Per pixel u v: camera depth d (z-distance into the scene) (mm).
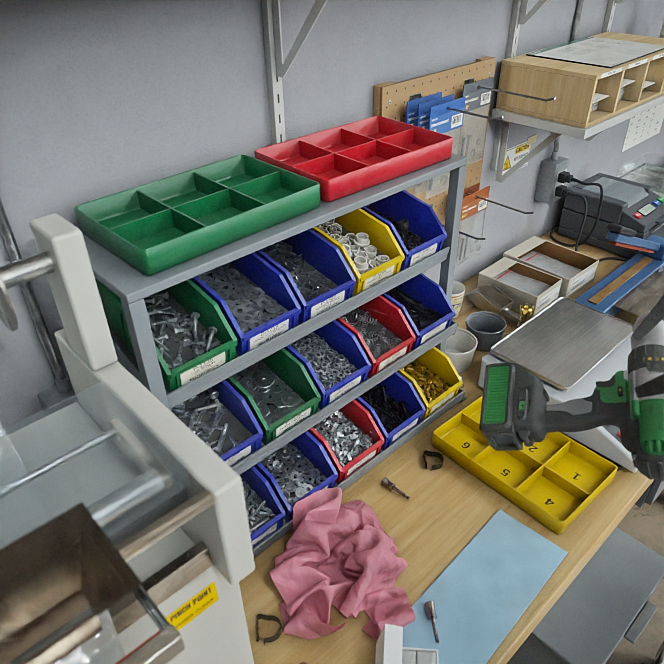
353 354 1034
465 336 1366
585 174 1922
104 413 693
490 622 868
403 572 938
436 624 867
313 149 984
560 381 1141
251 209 768
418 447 1154
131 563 620
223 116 927
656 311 706
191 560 588
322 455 1021
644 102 1414
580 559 952
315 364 1024
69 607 490
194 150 917
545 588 912
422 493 1063
